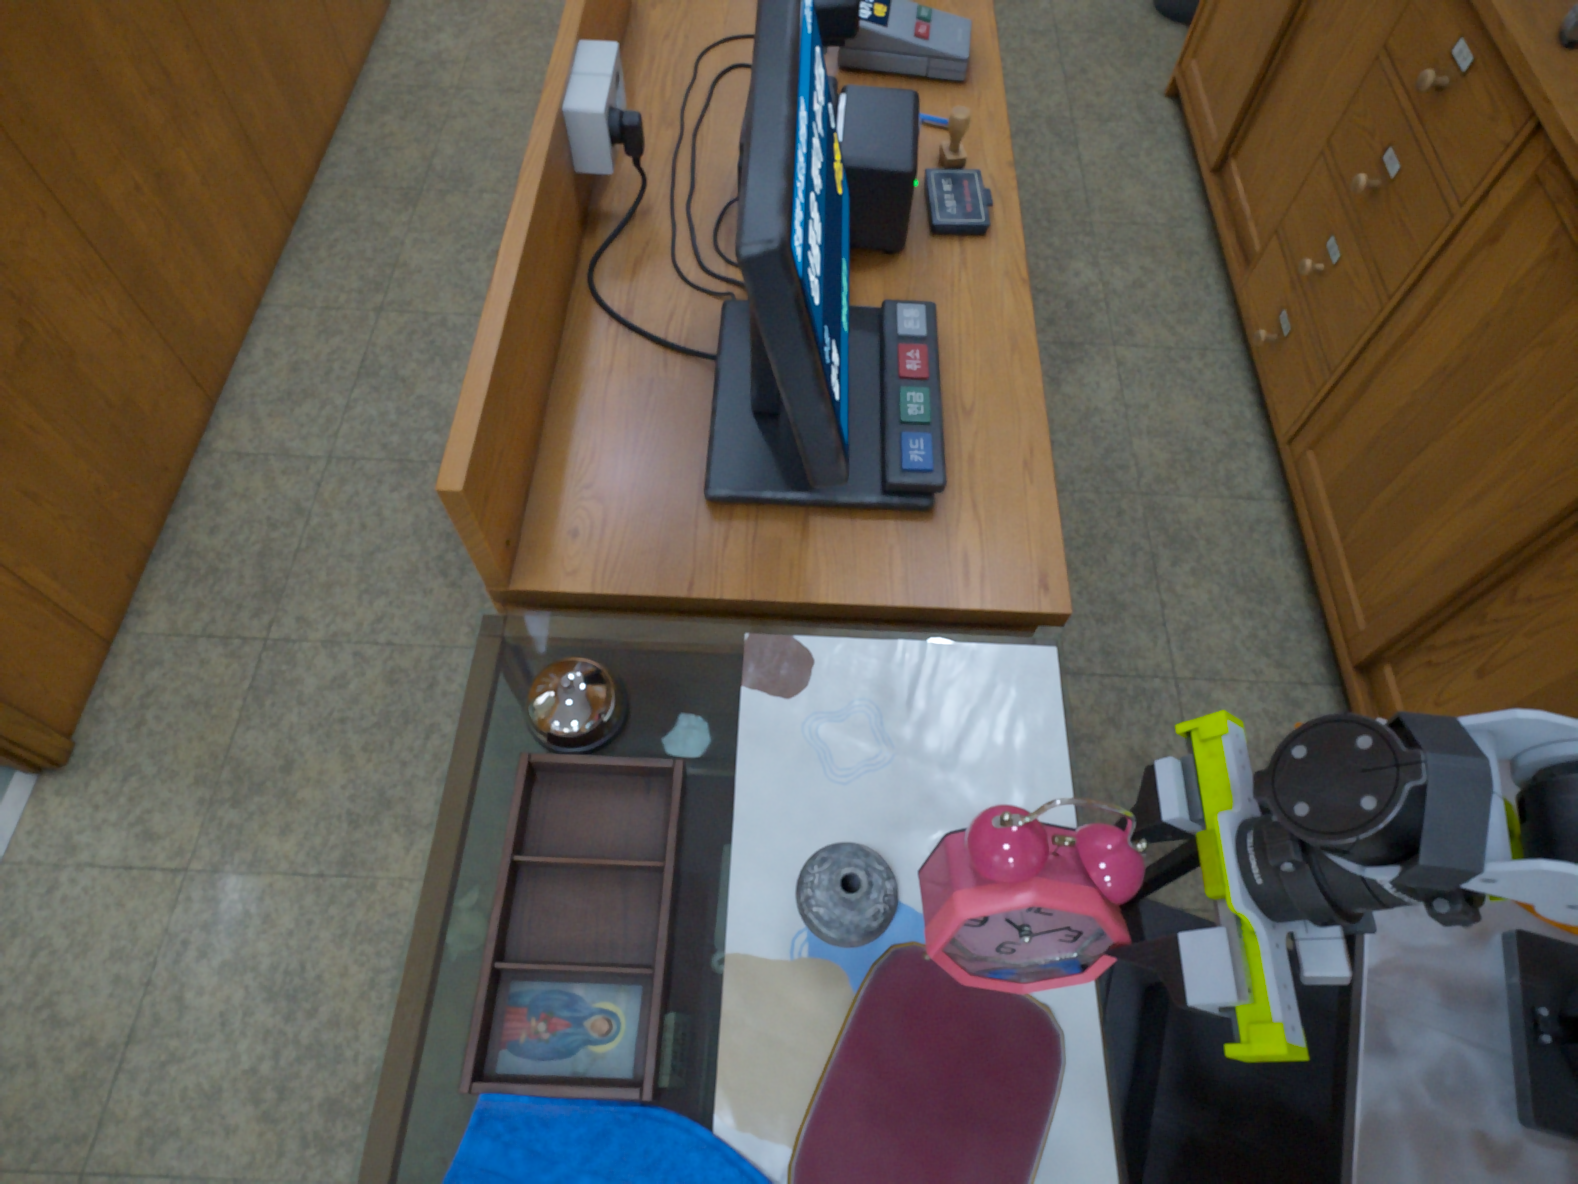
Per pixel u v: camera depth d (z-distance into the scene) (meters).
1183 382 2.215
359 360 2.166
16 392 1.550
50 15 1.586
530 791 0.735
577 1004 0.662
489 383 0.754
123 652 1.790
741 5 1.294
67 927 1.546
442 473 0.708
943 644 0.818
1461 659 1.518
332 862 1.611
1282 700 1.818
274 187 2.284
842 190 0.858
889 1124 0.620
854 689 0.795
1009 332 1.006
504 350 0.789
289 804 1.657
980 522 0.884
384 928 1.561
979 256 1.062
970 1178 0.606
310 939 1.549
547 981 0.670
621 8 1.221
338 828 1.639
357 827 1.641
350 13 2.626
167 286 1.911
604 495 0.885
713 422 0.906
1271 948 0.479
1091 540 1.987
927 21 1.205
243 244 2.167
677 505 0.882
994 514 0.889
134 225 1.808
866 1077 0.632
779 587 0.842
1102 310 2.324
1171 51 2.881
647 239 1.059
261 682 1.769
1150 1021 1.287
